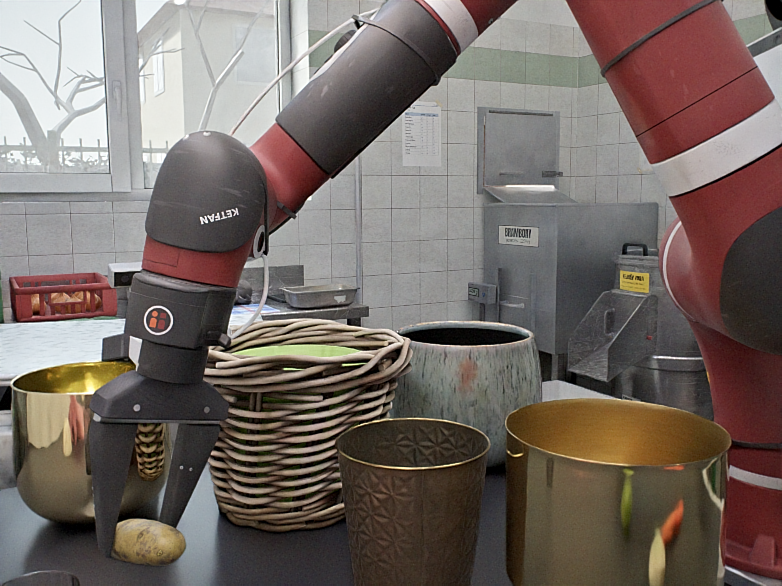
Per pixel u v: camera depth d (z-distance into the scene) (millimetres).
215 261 621
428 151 3536
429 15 736
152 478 934
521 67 3739
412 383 1063
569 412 791
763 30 2975
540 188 3843
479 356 1035
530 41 3748
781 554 786
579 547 619
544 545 641
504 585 789
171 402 643
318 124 749
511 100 3731
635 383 3002
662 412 763
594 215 3300
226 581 801
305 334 1102
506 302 3526
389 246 3494
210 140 623
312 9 3200
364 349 1085
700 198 600
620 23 586
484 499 1012
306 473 888
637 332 2856
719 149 578
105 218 2897
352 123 753
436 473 705
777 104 591
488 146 3664
